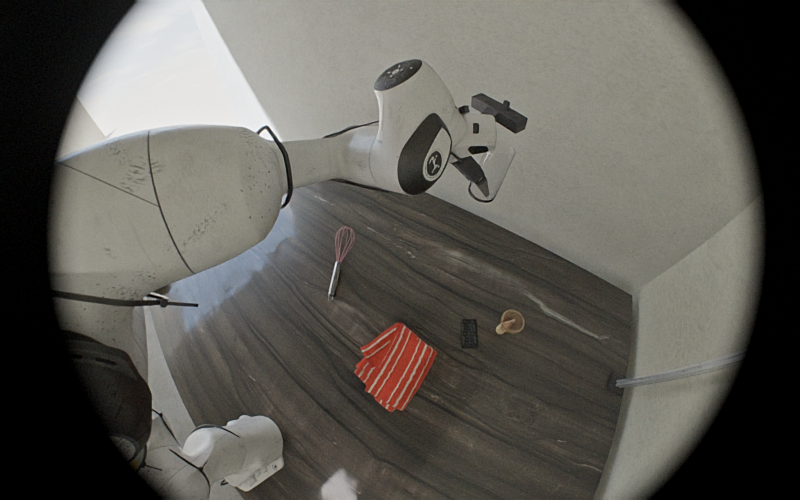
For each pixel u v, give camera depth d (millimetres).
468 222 876
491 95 593
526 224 852
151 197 73
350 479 361
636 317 593
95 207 52
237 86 1480
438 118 246
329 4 607
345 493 337
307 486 339
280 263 764
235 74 1360
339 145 289
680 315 395
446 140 263
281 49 912
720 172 277
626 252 616
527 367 525
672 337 390
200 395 447
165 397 907
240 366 523
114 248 61
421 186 270
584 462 335
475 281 710
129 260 69
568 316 609
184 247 93
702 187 331
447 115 266
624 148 443
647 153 404
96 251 54
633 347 533
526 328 598
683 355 325
